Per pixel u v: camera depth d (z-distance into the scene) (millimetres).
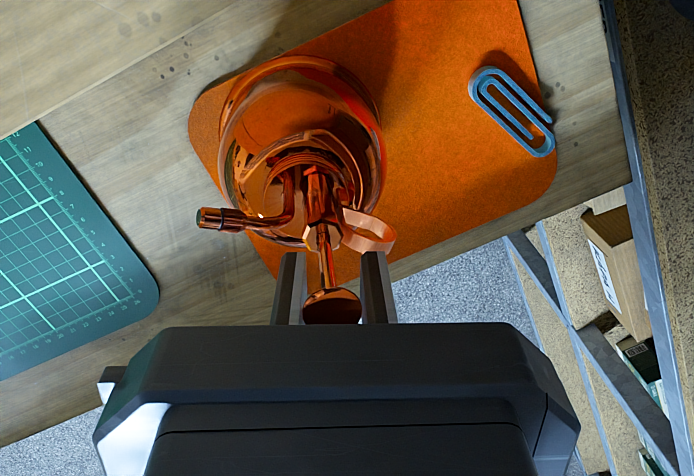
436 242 377
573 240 903
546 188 366
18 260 352
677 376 584
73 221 343
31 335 380
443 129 339
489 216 372
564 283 944
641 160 454
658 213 464
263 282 382
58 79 154
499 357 137
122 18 149
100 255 356
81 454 1694
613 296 899
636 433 1153
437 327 146
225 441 119
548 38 323
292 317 168
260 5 298
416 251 379
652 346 1038
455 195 362
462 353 138
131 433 132
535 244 1358
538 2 313
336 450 117
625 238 798
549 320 1480
